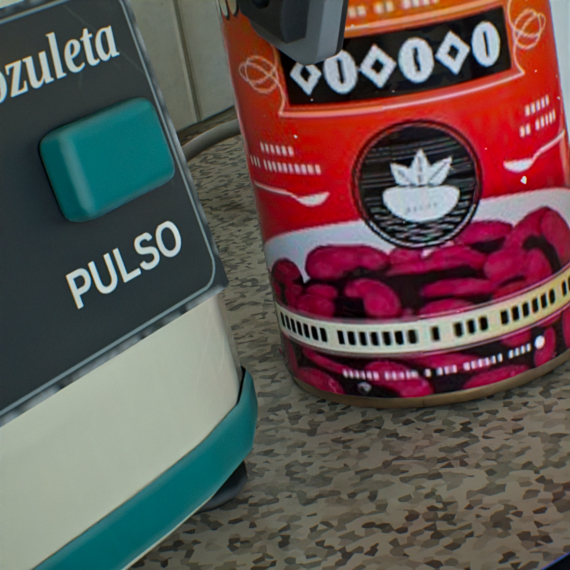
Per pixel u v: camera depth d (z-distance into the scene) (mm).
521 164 316
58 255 248
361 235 316
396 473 304
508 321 323
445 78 303
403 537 278
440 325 320
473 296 319
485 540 272
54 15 253
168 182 270
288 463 317
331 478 307
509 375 327
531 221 321
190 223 273
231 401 288
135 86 266
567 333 335
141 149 252
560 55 460
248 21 313
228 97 649
